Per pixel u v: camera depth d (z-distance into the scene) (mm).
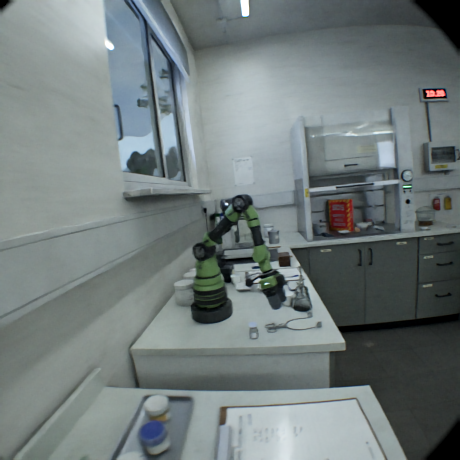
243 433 524
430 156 2532
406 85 2540
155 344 943
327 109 2721
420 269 2187
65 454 498
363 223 2531
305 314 1028
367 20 2405
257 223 946
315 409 559
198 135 2656
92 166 845
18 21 535
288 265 1687
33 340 553
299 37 2643
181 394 673
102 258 783
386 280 2250
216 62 2823
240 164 2954
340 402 565
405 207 2160
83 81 815
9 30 511
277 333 918
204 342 919
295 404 585
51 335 608
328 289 2346
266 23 2447
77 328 704
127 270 1013
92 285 793
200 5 2091
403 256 2194
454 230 2058
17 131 555
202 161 2740
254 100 2827
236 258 1999
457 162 2487
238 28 2499
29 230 577
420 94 2507
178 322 1097
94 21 882
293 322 979
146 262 1187
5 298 453
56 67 687
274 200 2916
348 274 2297
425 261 2169
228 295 1326
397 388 1634
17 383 492
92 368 743
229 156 2963
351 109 2680
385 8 2157
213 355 884
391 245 2198
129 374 943
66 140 725
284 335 899
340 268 2300
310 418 536
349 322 2360
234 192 3016
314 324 943
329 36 2591
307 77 2700
